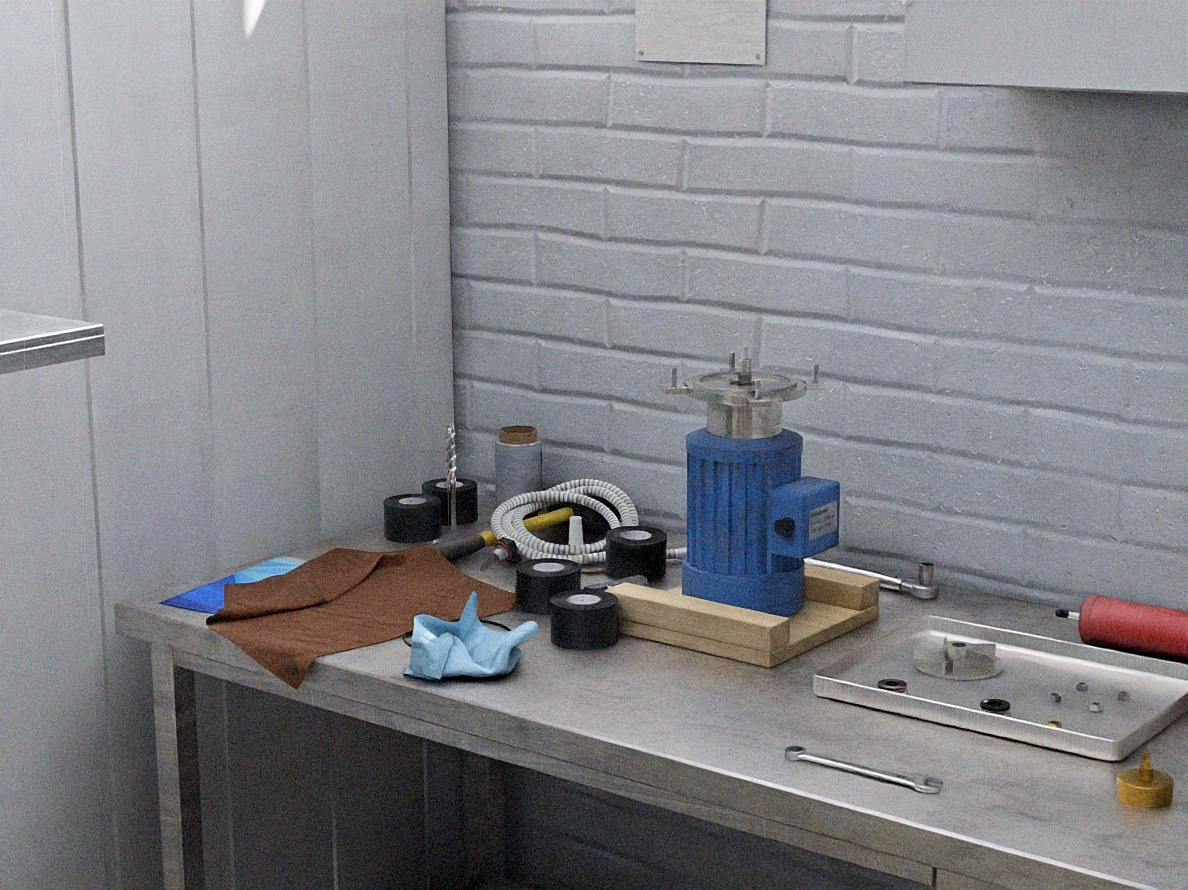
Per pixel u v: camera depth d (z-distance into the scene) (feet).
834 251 9.276
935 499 9.189
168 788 9.179
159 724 9.137
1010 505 8.972
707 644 8.329
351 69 9.924
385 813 10.809
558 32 9.982
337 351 10.100
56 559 8.971
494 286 10.506
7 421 8.682
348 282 10.096
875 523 9.398
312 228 9.875
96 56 8.784
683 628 8.388
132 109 8.964
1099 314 8.569
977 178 8.792
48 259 8.733
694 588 8.527
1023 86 7.720
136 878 9.559
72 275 8.854
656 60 9.652
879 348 9.225
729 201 9.564
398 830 10.904
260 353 9.718
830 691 7.808
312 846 10.423
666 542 9.338
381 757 10.728
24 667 8.916
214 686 9.791
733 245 9.594
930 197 8.941
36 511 8.856
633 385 10.086
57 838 9.176
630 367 10.078
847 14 9.026
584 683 8.017
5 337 7.499
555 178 10.150
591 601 8.539
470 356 10.687
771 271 9.494
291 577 9.220
